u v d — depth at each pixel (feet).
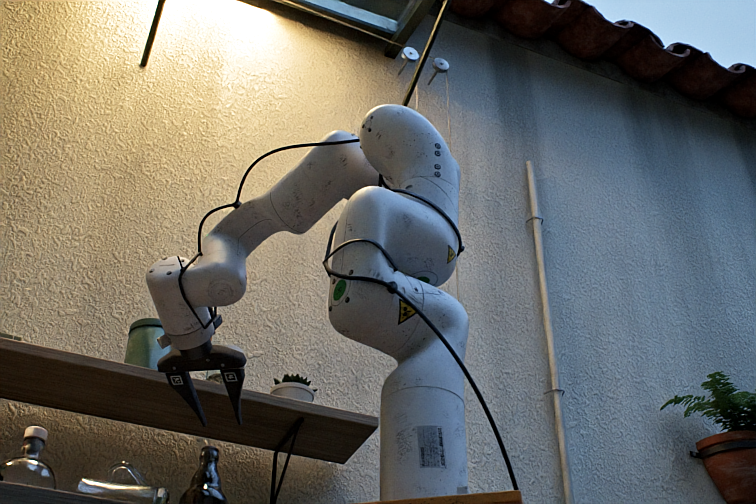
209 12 8.197
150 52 7.506
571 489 6.771
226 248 4.944
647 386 7.780
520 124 9.045
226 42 8.073
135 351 5.678
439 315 3.736
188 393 5.301
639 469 7.256
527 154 8.836
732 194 9.796
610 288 8.263
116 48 7.536
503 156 8.683
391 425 3.491
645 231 8.893
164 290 4.830
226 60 7.952
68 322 6.061
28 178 6.541
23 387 5.473
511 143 8.833
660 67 10.019
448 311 3.769
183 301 4.862
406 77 8.762
